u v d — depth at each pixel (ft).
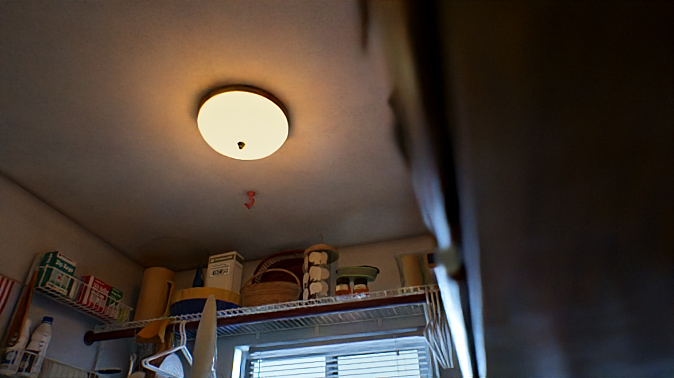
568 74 0.429
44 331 5.274
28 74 4.150
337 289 5.707
